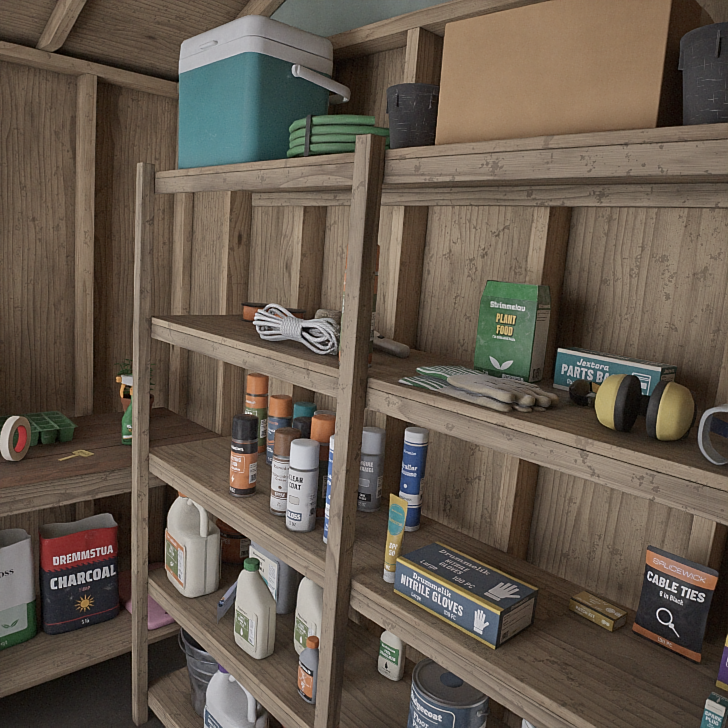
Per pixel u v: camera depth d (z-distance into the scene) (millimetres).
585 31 851
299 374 1298
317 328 1410
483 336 1248
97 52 2124
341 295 1862
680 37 811
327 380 1234
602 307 1283
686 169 731
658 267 1195
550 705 912
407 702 1458
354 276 1104
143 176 1690
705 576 997
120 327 2438
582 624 1117
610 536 1300
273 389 2144
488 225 1472
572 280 1327
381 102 1694
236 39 1434
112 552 2137
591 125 857
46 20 1926
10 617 1960
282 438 1452
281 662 1569
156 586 1881
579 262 1313
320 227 1880
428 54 1504
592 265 1292
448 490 1612
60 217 2214
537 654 1020
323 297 1922
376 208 1091
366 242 1089
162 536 2729
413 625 1106
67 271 2264
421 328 1644
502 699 975
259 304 1866
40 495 1764
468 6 1363
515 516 1382
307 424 1561
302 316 1772
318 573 1296
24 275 2167
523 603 1064
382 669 1547
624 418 855
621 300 1253
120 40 2091
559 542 1388
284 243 2047
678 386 836
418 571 1135
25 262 2162
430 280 1611
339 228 1849
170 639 2450
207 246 2401
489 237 1472
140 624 1928
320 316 1593
